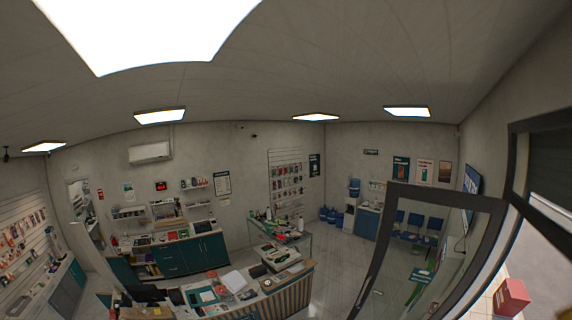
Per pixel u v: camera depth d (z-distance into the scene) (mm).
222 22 327
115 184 1717
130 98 731
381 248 901
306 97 1637
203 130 2762
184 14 225
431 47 323
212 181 2973
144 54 322
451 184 2070
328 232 4137
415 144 2740
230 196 3225
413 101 1280
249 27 432
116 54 205
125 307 438
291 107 2203
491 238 215
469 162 1078
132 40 203
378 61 653
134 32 175
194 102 1396
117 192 1747
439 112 1412
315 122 4440
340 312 1643
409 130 2805
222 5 243
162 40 301
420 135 2609
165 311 698
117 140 1691
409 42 374
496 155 318
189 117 2147
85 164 1154
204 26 321
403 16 234
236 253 3329
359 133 3839
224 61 693
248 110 2247
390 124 3152
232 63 735
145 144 2098
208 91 1151
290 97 1631
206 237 2548
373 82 1005
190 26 295
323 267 2813
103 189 1510
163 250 2029
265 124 3536
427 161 2542
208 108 1782
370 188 3750
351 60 709
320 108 2287
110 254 1820
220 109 1951
